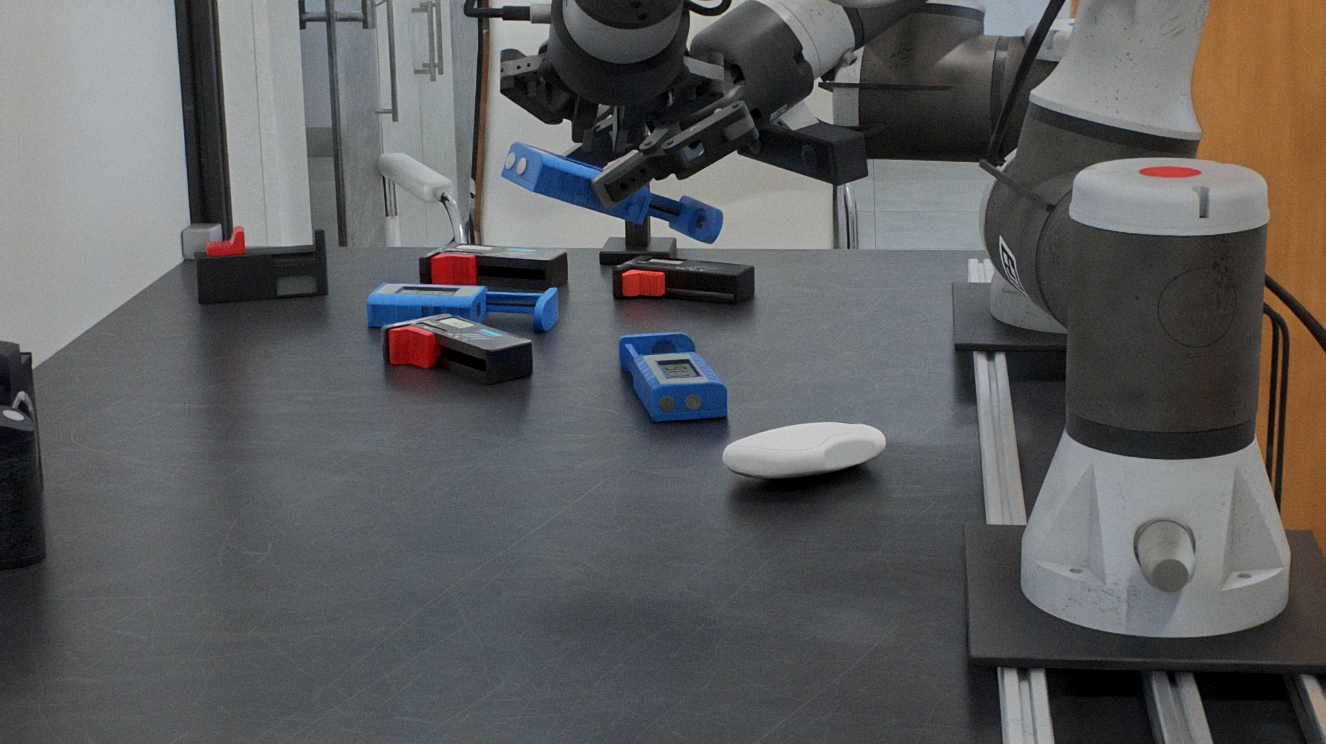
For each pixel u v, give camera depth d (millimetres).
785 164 1539
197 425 1512
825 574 1224
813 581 1214
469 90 5544
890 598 1188
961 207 6107
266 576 1237
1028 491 1350
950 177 6516
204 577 1237
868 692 1073
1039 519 1105
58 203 1706
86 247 1765
